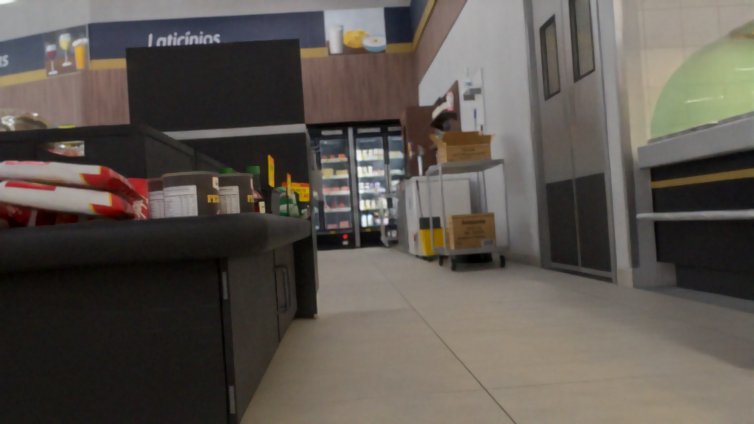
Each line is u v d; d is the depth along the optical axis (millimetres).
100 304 1315
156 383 1317
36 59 12409
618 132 3753
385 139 12353
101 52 11976
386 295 4140
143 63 3309
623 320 2663
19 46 12545
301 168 3328
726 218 2757
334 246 12278
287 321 2598
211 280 1326
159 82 3311
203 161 2249
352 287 4811
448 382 1852
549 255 5306
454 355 2208
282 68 3340
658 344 2165
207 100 3320
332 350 2441
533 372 1901
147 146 1578
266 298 1951
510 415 1511
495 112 6552
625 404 1536
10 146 1543
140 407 1315
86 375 1311
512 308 3207
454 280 4821
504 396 1672
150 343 1318
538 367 1958
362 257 8939
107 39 11985
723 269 3150
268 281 2033
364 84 12112
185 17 12126
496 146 6603
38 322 1309
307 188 2850
